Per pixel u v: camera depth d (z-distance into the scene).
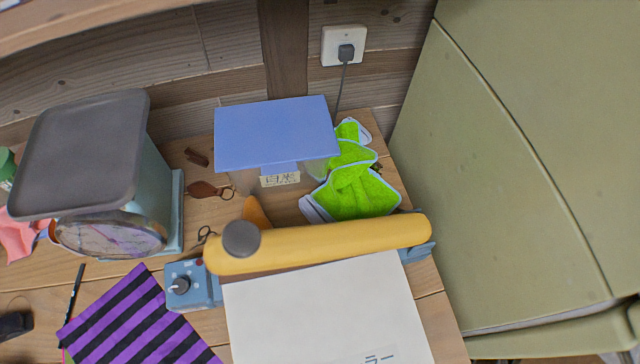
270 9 0.487
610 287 0.260
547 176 0.340
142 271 0.539
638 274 0.226
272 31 0.526
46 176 0.377
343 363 0.429
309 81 0.654
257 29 0.519
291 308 0.471
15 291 0.506
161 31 0.470
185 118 0.662
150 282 0.530
